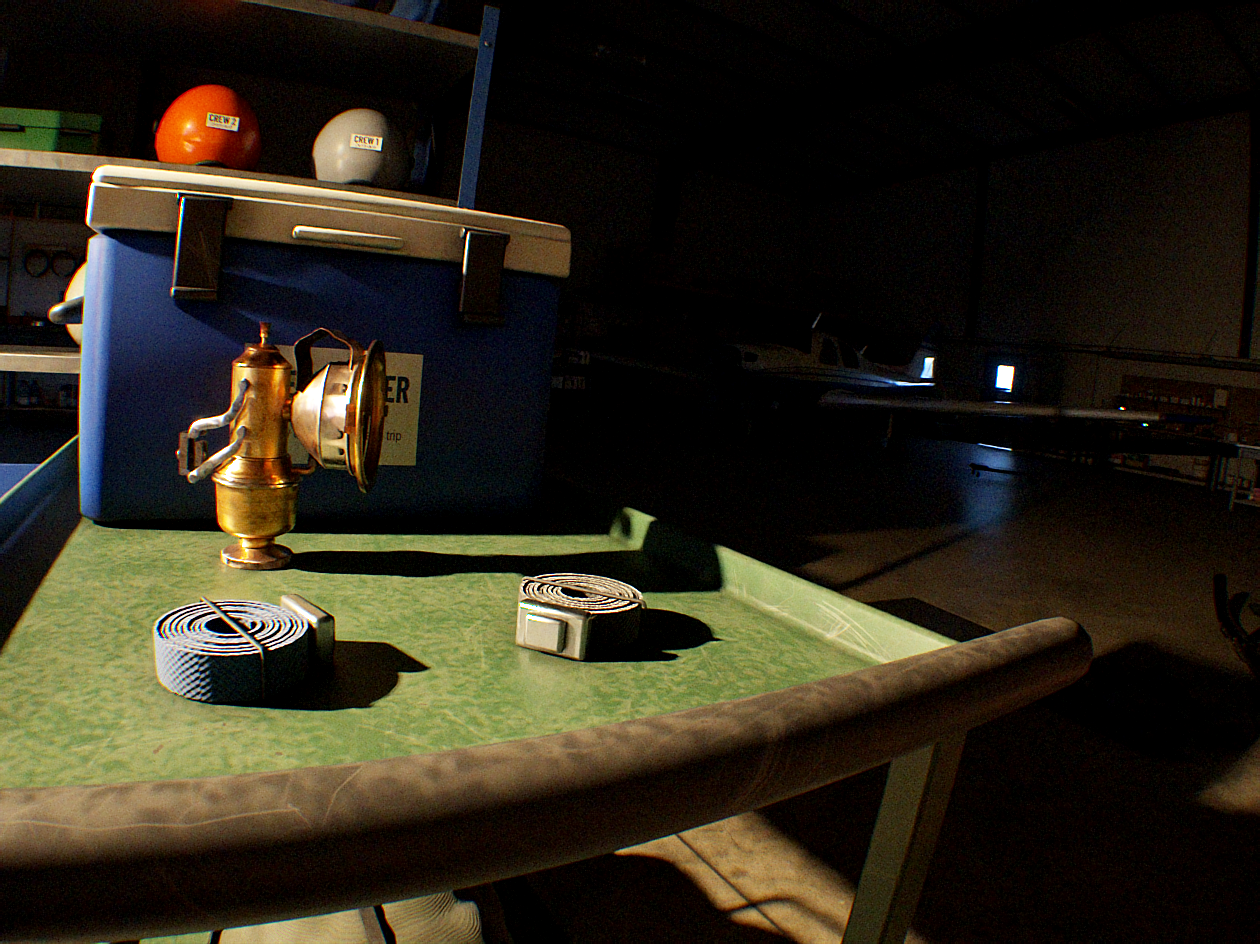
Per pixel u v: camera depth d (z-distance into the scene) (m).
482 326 0.714
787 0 10.599
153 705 0.304
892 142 15.961
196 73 12.740
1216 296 11.557
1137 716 2.076
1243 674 2.512
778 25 11.422
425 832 0.119
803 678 0.436
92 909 0.089
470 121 1.564
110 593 0.425
